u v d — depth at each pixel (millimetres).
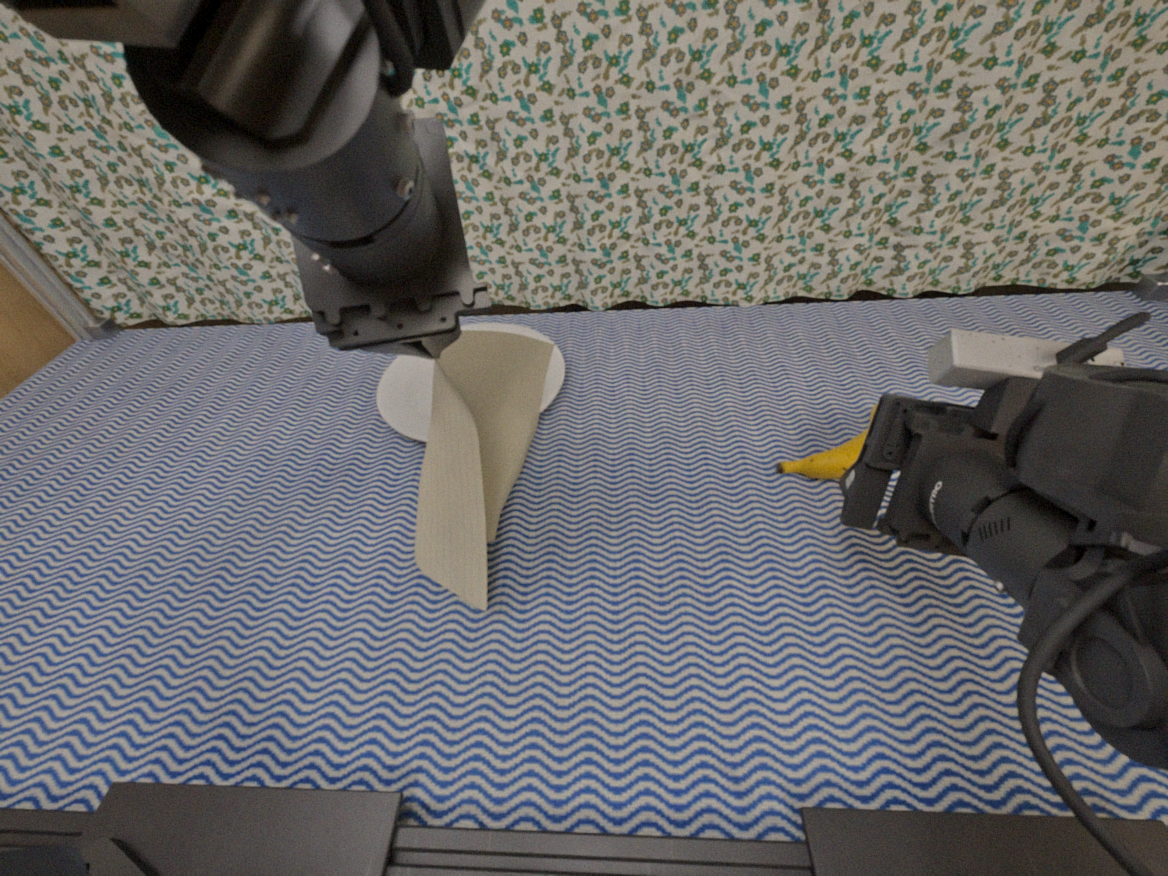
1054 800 308
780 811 313
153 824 301
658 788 326
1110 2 487
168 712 381
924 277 699
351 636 414
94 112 594
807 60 525
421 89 571
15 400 686
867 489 346
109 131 607
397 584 445
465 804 327
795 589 416
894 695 355
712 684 369
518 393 526
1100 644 176
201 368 711
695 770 332
